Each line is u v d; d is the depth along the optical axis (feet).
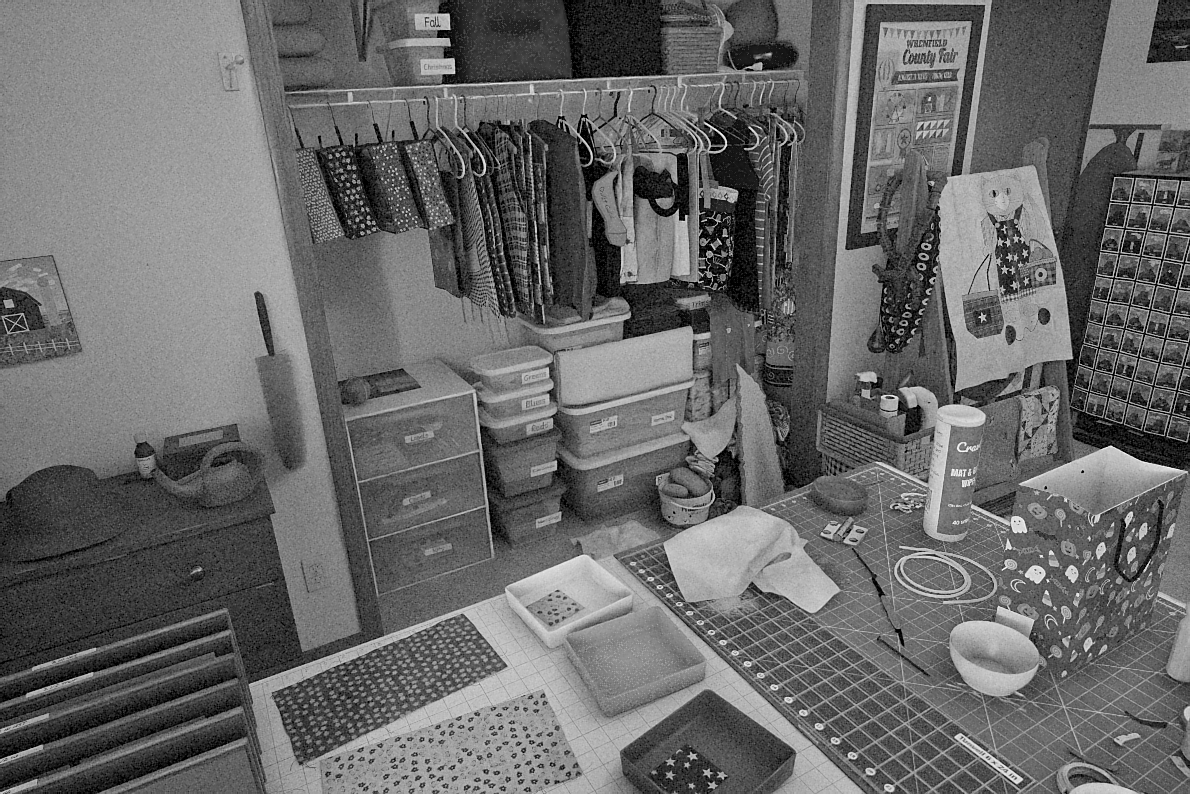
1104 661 3.202
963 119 9.767
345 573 7.628
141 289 6.028
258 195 6.225
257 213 6.262
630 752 2.808
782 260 9.965
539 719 3.072
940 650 3.315
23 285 5.604
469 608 3.778
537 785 2.777
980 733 2.884
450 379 9.062
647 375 9.711
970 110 9.776
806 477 10.597
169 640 2.868
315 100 8.364
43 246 5.642
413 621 8.459
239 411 6.667
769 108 9.175
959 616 3.517
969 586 3.704
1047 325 9.413
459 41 7.833
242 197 6.174
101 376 6.078
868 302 10.091
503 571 9.272
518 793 2.748
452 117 9.125
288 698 3.256
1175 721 2.890
